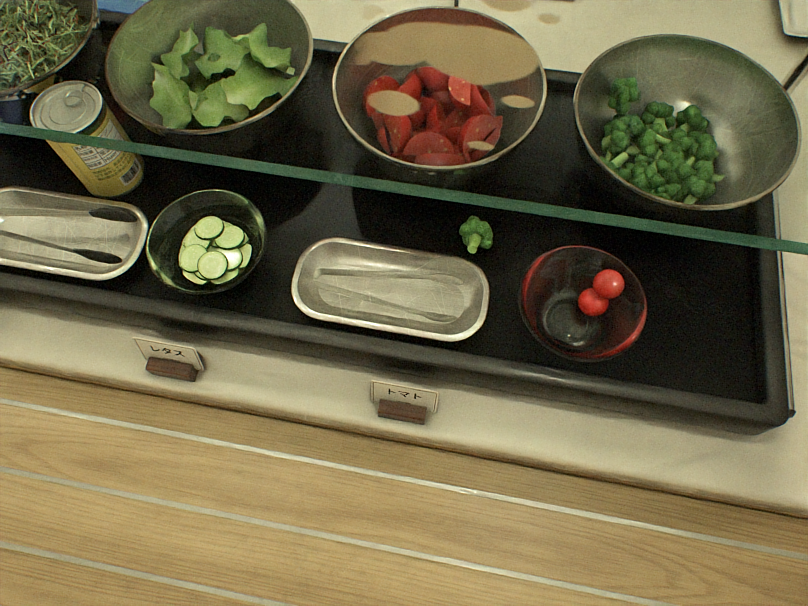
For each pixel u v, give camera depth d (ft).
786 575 2.019
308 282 2.121
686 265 2.155
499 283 2.136
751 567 2.031
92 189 2.263
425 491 2.147
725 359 2.009
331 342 2.001
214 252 2.037
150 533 2.102
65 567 2.061
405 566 2.047
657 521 2.095
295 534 2.094
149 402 2.295
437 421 2.085
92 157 2.092
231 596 2.014
